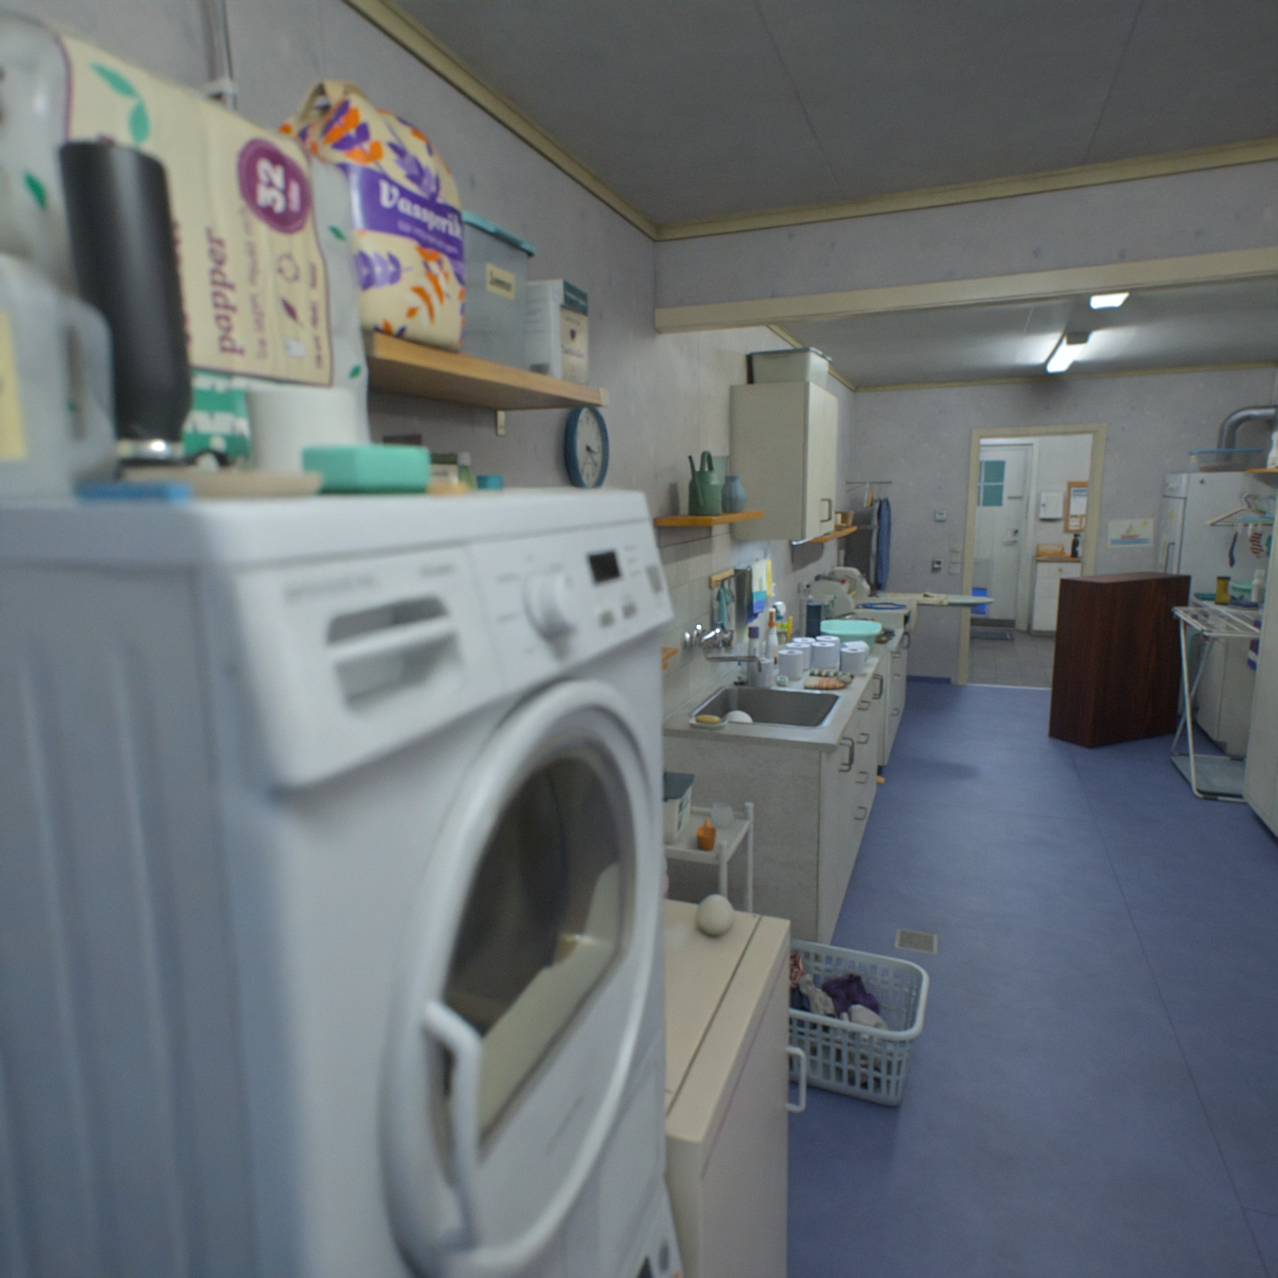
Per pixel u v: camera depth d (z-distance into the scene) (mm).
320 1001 478
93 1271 558
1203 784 4942
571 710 718
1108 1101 2458
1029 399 6847
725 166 2219
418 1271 584
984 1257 1978
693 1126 1132
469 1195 532
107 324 670
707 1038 1307
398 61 1518
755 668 3159
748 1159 1387
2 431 554
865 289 2520
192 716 452
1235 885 3737
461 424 1747
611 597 819
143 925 491
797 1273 1938
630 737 866
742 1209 1360
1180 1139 2325
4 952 537
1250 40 1675
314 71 1334
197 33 1142
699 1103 1173
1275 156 2155
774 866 2863
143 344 679
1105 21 1582
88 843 495
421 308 1154
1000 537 10060
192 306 839
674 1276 1102
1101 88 1845
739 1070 1297
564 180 2123
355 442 843
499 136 1835
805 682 3478
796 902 2857
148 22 1078
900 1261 1966
